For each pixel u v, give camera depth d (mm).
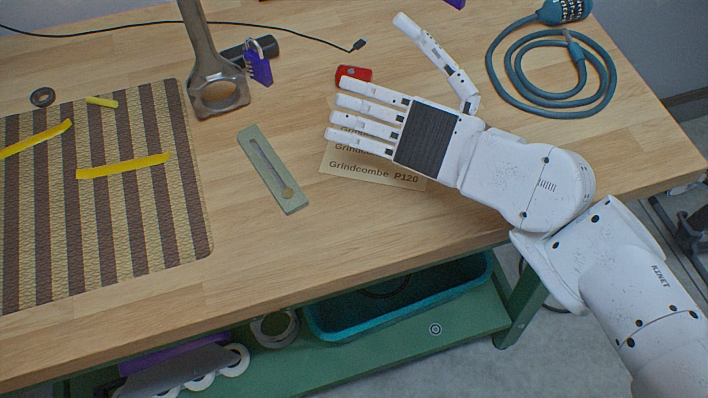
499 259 1613
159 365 1184
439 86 811
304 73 826
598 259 508
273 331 1281
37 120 778
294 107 792
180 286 652
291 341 1261
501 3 903
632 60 1506
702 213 1382
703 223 1385
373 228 690
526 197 521
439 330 1272
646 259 486
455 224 692
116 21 887
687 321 447
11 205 707
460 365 1457
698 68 1648
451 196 714
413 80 817
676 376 420
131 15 894
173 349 1181
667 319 450
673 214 1686
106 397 1167
